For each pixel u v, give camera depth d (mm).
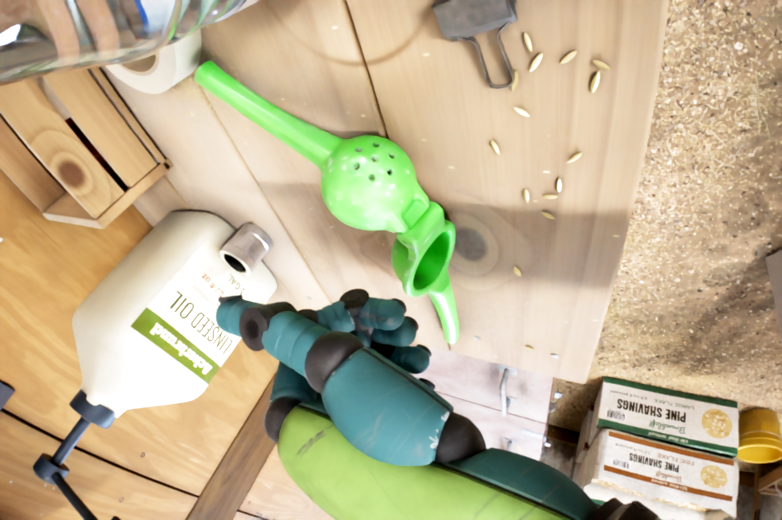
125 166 339
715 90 810
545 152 205
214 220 417
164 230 427
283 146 292
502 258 286
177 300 372
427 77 200
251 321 136
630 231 1241
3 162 358
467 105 203
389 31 188
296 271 453
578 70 165
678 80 839
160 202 471
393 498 94
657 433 1694
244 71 248
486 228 269
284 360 129
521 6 154
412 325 175
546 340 344
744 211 994
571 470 2578
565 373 375
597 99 171
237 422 769
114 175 355
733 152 894
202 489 702
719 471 1482
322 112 249
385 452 99
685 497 1467
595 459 1721
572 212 227
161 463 615
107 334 331
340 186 213
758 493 1817
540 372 394
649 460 1615
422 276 291
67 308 461
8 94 241
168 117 324
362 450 103
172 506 641
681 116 899
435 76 198
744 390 1568
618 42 148
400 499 93
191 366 389
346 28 197
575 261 256
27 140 262
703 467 1518
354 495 99
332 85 229
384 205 216
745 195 959
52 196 413
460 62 186
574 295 282
